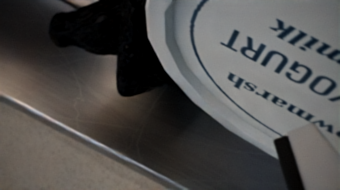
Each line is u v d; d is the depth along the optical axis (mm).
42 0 487
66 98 460
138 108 463
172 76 205
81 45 374
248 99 201
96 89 465
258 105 201
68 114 456
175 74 203
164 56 195
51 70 467
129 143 453
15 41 472
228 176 451
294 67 171
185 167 451
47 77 464
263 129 215
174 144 456
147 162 449
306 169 73
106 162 470
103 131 454
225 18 166
